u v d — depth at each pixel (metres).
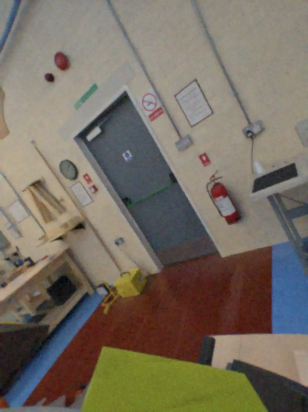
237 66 1.823
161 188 2.578
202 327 1.880
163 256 3.129
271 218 2.214
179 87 2.058
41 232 3.886
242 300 1.898
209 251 2.785
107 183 2.943
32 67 2.597
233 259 2.465
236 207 2.308
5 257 4.431
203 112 2.057
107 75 2.282
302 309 1.552
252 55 1.759
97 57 2.248
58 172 3.127
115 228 3.138
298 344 0.511
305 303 1.578
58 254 3.543
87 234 3.429
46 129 2.894
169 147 2.330
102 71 2.286
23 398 2.465
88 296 3.792
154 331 2.156
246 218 2.315
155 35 1.966
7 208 3.984
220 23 1.761
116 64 2.201
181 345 1.837
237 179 2.188
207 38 1.806
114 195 2.963
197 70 1.946
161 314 2.319
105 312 2.961
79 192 3.117
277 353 0.516
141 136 2.516
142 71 2.131
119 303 3.000
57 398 2.145
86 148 2.866
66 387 2.186
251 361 0.529
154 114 2.249
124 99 2.420
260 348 0.543
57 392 2.207
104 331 2.621
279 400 0.089
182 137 2.233
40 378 2.554
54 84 2.573
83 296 3.914
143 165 2.658
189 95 2.046
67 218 3.459
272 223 2.230
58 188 3.262
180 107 2.120
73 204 3.276
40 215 3.435
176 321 2.110
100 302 3.341
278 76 1.748
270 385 0.094
